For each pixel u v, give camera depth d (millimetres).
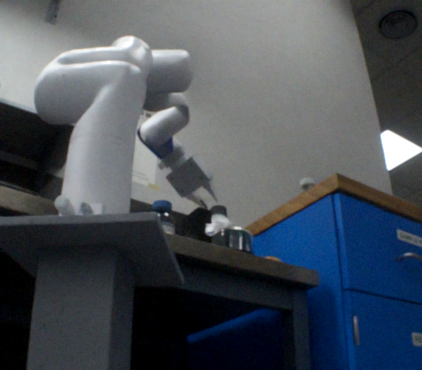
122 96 770
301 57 2547
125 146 746
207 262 973
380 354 1042
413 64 3833
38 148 1465
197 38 2167
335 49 2779
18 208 801
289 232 1281
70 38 1792
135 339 1399
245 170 1996
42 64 1680
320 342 1086
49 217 602
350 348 1013
